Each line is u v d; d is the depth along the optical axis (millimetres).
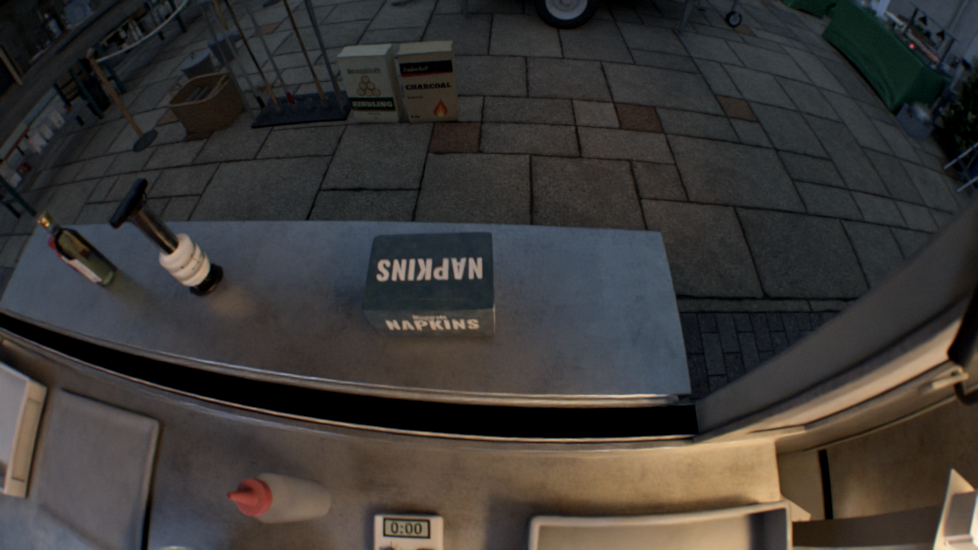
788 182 2088
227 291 595
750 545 430
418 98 2213
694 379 1474
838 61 3287
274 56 3096
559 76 2656
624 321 553
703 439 432
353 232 653
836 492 1042
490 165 2150
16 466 409
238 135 2445
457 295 483
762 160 2192
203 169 2273
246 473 521
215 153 2355
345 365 527
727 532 448
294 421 493
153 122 2714
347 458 543
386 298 483
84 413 536
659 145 2240
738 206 1974
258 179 2176
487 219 1943
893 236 1850
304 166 2212
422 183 2089
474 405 502
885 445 857
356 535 480
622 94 2537
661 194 2020
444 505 507
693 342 1562
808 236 1856
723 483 497
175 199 2136
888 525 523
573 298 576
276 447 547
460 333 536
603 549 456
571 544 464
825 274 1716
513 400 499
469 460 542
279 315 570
